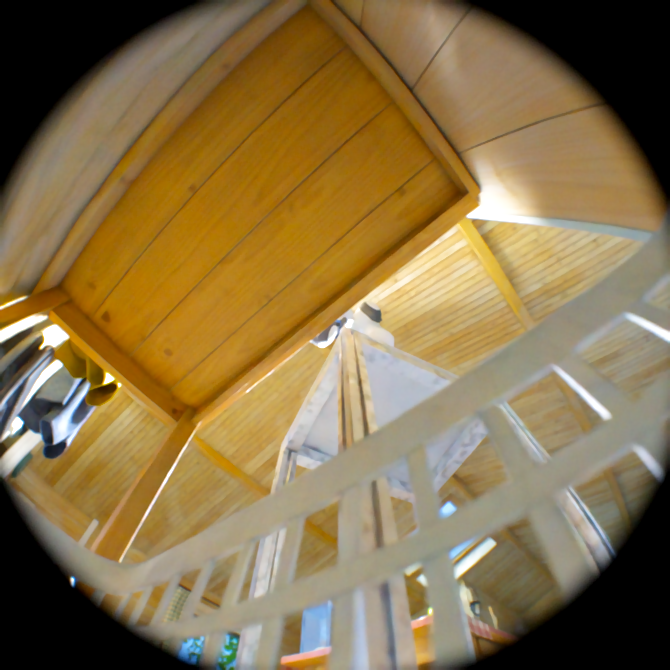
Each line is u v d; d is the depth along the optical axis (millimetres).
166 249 615
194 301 657
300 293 647
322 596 113
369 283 595
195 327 679
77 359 844
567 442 2944
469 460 3369
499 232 2092
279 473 707
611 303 134
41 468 2632
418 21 309
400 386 752
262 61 487
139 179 562
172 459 621
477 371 170
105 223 593
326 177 562
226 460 2952
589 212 314
